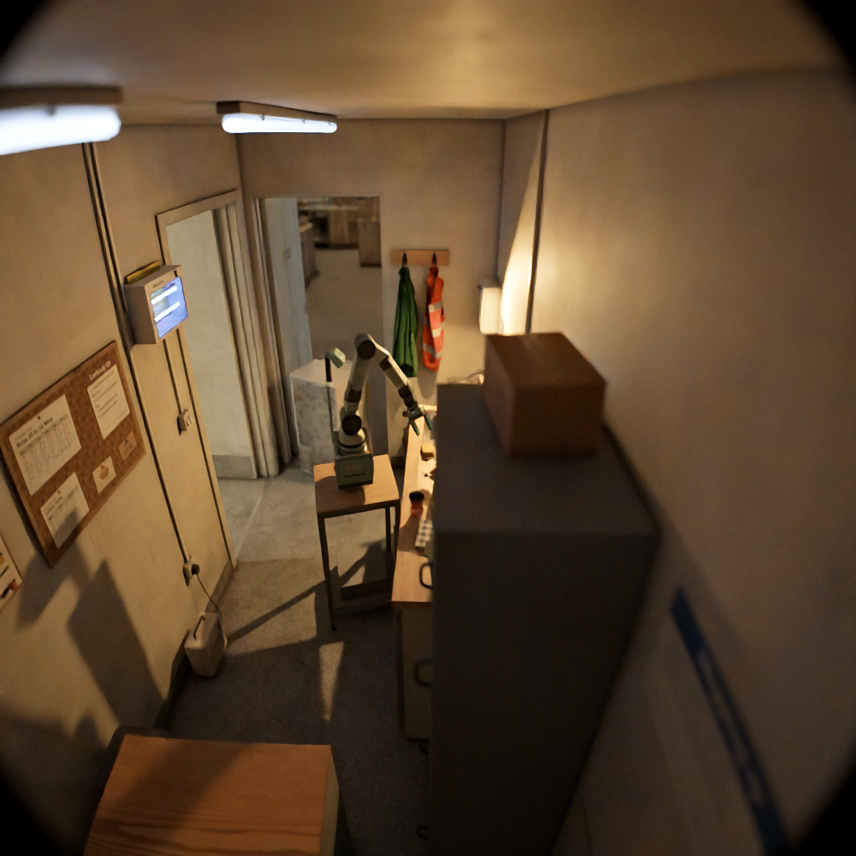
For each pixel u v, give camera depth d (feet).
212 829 4.256
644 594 3.125
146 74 2.257
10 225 4.474
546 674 3.531
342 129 10.177
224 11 1.282
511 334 4.132
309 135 10.240
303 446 13.284
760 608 1.918
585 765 4.117
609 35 1.603
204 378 12.148
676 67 2.107
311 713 7.955
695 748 2.320
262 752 4.945
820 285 1.601
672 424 2.808
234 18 1.375
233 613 9.657
